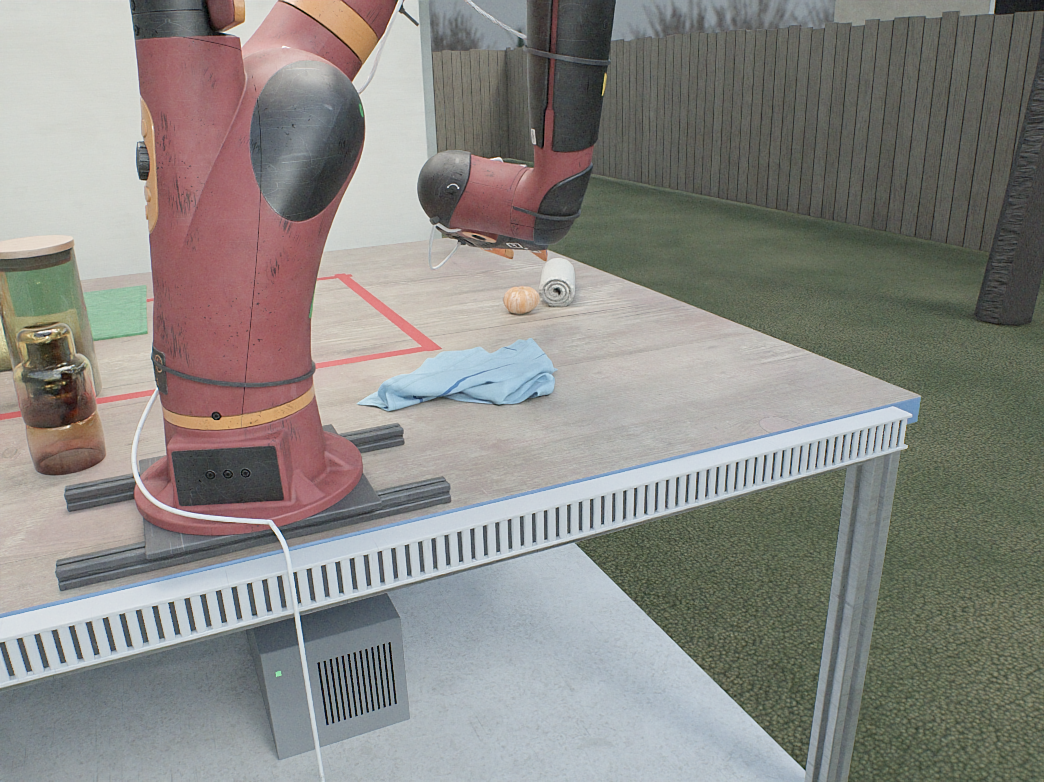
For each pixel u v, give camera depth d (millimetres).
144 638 676
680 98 8825
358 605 1435
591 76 874
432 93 4801
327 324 1389
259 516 713
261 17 1809
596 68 873
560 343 1257
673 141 9064
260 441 712
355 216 2032
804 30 7074
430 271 1735
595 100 896
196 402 702
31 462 912
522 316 1400
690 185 8927
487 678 1576
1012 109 5511
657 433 940
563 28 839
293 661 1343
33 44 1649
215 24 631
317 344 1287
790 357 1169
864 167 6762
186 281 673
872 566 1109
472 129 12598
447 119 12392
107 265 1836
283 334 704
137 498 749
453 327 1351
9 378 1181
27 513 803
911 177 6357
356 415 1015
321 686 1379
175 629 685
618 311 1412
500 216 986
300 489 738
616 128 10057
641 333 1293
